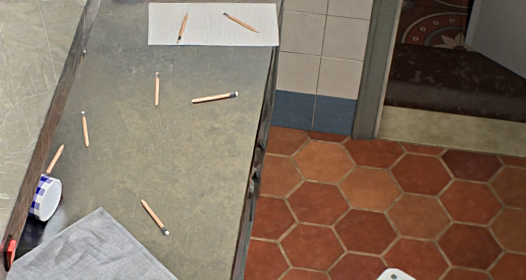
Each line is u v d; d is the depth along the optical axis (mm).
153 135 2457
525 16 3739
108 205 2333
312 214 3503
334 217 3495
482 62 3929
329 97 3616
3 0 1624
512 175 3597
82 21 1609
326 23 3419
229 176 2380
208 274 2218
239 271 3129
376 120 3653
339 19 3400
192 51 2626
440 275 3351
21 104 1490
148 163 2406
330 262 3384
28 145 1443
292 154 3665
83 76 2577
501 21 3820
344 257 3396
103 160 2412
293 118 3705
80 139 2452
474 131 3720
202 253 2251
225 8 2716
